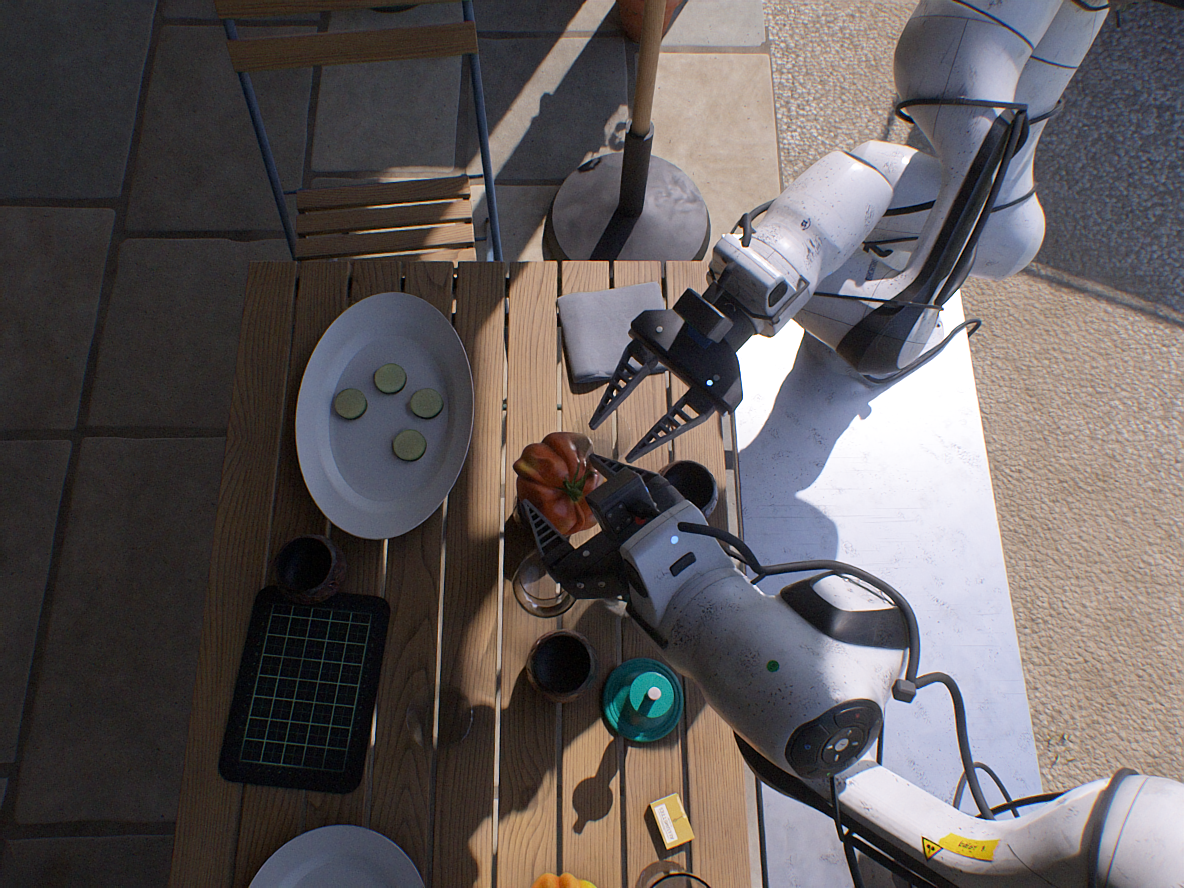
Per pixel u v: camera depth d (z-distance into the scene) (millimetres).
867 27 2304
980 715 1166
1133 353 2008
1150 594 1828
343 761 1019
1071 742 1730
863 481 1269
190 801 1005
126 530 1840
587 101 2213
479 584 1090
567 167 2148
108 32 2261
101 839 1648
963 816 601
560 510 771
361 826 999
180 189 2111
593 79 2235
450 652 1063
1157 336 2023
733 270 708
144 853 1641
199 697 1042
